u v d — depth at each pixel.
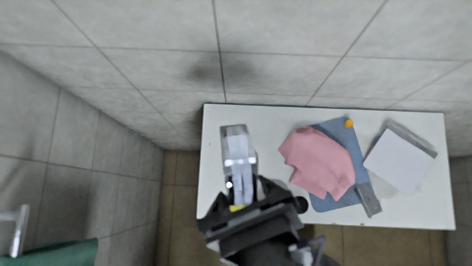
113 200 1.003
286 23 0.398
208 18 0.394
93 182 0.859
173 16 0.393
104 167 0.926
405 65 0.506
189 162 1.649
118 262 1.067
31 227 0.606
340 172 0.708
